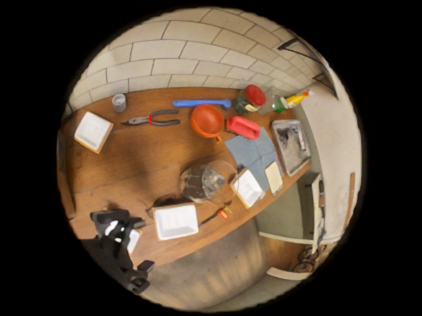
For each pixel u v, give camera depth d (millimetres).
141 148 384
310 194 947
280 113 802
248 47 332
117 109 347
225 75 494
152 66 321
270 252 1693
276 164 647
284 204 1224
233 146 545
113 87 316
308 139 884
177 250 365
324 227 791
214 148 503
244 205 493
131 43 186
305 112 840
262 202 565
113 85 307
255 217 1660
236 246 1449
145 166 380
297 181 1055
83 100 262
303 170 815
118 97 340
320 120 744
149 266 158
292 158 751
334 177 716
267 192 591
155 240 344
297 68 484
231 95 610
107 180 317
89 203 270
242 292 1309
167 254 348
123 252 108
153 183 382
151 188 376
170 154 424
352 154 516
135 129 384
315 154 855
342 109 515
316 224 714
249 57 392
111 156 335
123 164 350
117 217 129
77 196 248
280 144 657
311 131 842
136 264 289
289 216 1183
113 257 93
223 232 451
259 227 1625
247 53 366
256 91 507
